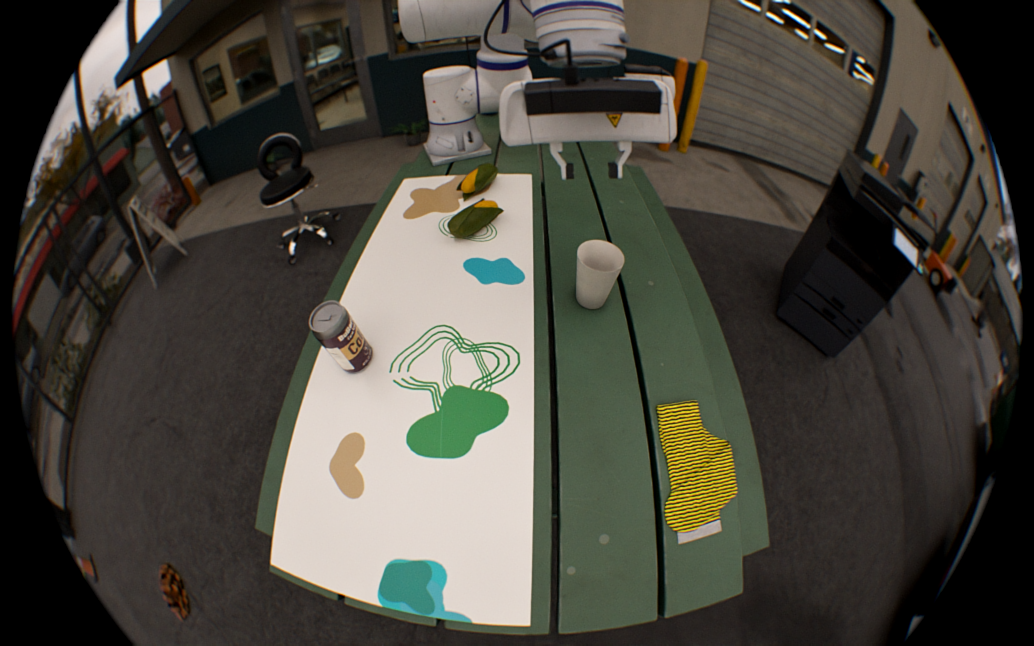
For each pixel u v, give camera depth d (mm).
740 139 2943
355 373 485
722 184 2414
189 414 1052
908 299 1589
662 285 611
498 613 276
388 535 336
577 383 483
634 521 350
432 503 369
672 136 288
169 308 1542
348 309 574
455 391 474
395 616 263
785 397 1153
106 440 707
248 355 1315
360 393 467
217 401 1130
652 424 438
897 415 921
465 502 372
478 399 466
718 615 618
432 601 282
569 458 411
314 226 1782
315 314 418
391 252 674
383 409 452
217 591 524
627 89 215
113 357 1177
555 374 508
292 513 334
